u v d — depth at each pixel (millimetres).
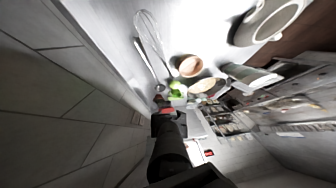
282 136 1275
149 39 214
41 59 93
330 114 1084
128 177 217
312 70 918
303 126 1262
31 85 83
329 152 915
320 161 978
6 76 71
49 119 93
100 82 178
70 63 123
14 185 68
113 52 204
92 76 159
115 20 173
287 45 1072
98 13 160
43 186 83
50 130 93
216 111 2068
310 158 1046
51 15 107
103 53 168
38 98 87
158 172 62
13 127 71
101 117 169
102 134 167
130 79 295
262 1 138
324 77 855
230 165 1291
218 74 415
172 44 238
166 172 63
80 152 122
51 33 105
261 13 165
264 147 1535
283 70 1346
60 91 107
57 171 95
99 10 157
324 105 1118
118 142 216
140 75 341
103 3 149
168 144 89
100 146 158
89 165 133
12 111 71
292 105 1324
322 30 938
